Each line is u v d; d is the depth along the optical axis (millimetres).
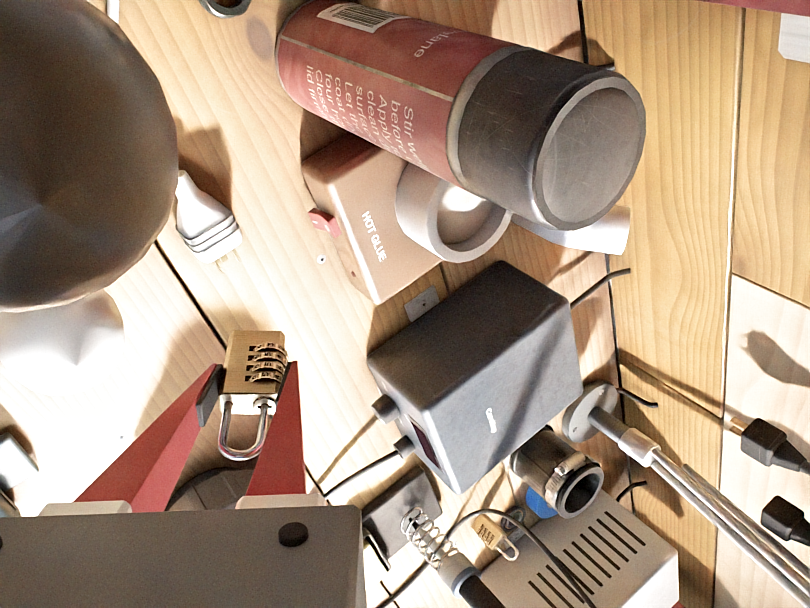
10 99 97
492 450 570
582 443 833
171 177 123
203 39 379
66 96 102
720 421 696
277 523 146
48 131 100
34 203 99
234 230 413
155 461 192
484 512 726
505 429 567
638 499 976
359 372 564
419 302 562
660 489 899
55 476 447
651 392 772
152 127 115
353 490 627
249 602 125
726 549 848
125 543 141
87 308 323
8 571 135
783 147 450
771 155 461
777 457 556
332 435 579
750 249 526
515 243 601
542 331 535
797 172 453
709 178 518
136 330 434
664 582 800
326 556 136
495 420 553
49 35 101
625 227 529
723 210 525
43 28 101
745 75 442
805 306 517
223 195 427
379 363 544
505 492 782
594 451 860
